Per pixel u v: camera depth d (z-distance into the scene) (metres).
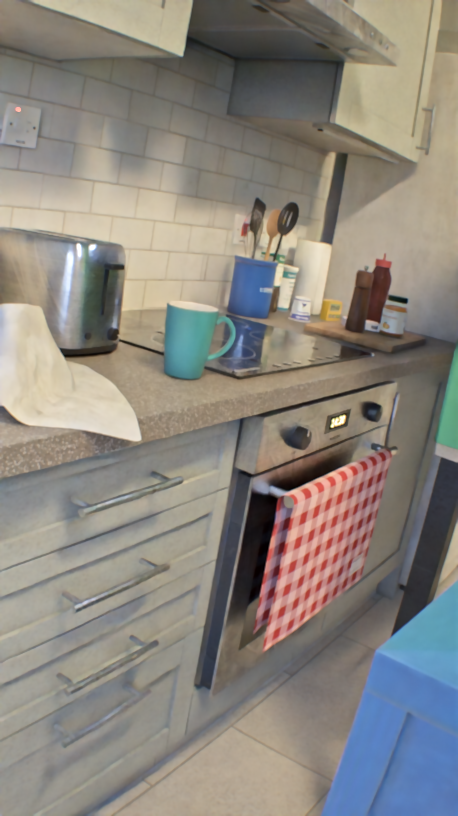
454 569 2.705
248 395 1.125
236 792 1.431
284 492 1.257
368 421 1.583
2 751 0.924
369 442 1.627
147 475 1.047
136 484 1.031
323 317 2.177
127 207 1.649
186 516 1.152
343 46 1.466
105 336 1.218
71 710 1.036
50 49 1.231
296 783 1.482
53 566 0.917
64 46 1.193
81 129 1.460
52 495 0.892
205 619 1.341
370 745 0.418
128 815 1.315
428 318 2.280
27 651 0.918
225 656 1.328
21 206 1.397
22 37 1.139
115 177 1.587
